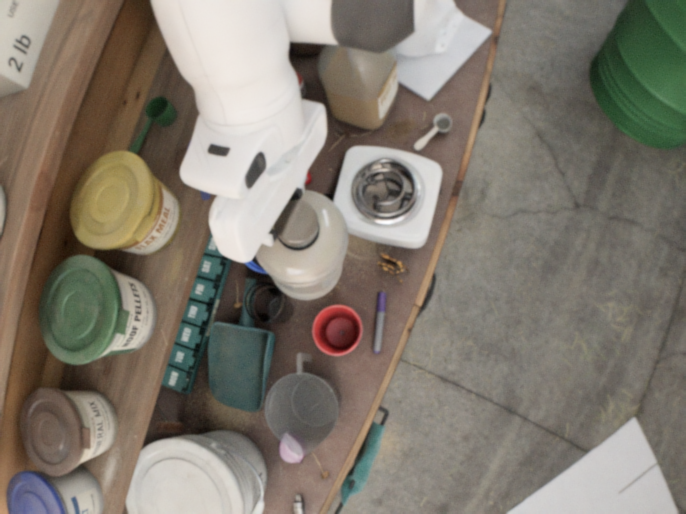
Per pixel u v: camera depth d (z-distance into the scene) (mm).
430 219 677
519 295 1279
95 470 804
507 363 1350
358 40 197
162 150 623
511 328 1319
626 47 576
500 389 1379
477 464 1465
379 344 807
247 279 858
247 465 871
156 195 539
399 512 1660
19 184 330
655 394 1016
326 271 473
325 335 865
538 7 870
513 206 1217
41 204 339
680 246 847
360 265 812
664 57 454
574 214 1087
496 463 1423
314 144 362
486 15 519
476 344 1404
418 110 671
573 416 1229
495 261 1305
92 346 580
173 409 1101
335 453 906
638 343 1034
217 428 1045
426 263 741
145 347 701
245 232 351
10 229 343
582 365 1183
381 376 830
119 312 557
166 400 1108
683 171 752
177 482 812
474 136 626
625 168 910
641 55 534
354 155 722
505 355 1349
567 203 1093
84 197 568
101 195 550
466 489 1500
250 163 271
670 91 530
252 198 329
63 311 604
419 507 1612
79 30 272
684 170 748
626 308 1041
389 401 1621
